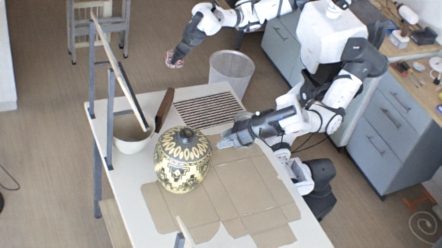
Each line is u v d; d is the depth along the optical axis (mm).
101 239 2428
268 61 3850
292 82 3521
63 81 3217
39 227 2399
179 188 1659
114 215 2364
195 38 1915
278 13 2036
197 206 1722
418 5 2963
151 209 1673
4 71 2723
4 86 2796
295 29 3371
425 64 2766
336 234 2747
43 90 3117
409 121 2615
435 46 2850
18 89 3077
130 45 3649
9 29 3510
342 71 1739
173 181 1626
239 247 1636
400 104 2599
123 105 2022
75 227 2446
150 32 3822
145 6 4086
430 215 2991
